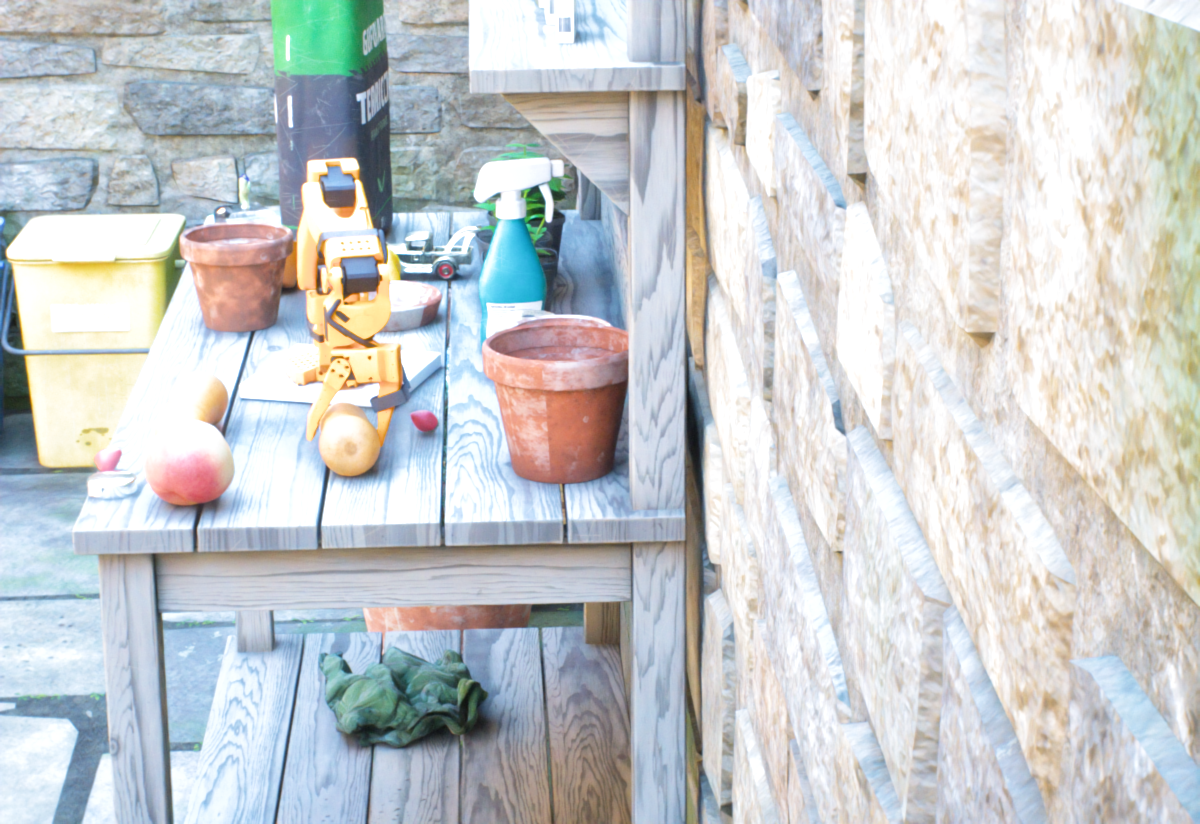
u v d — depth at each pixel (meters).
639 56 2.390
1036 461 1.043
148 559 2.504
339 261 2.641
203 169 5.737
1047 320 0.983
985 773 1.116
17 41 5.656
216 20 5.658
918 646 1.265
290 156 3.428
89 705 4.292
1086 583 0.961
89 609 4.699
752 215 2.037
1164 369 0.808
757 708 2.063
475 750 3.507
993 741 1.105
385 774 3.439
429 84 5.716
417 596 2.537
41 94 5.684
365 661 3.807
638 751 2.576
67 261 5.300
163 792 2.571
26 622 4.643
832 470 1.604
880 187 1.363
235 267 3.103
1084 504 0.961
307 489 2.579
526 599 2.542
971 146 1.104
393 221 3.694
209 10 5.650
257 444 2.719
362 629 4.590
